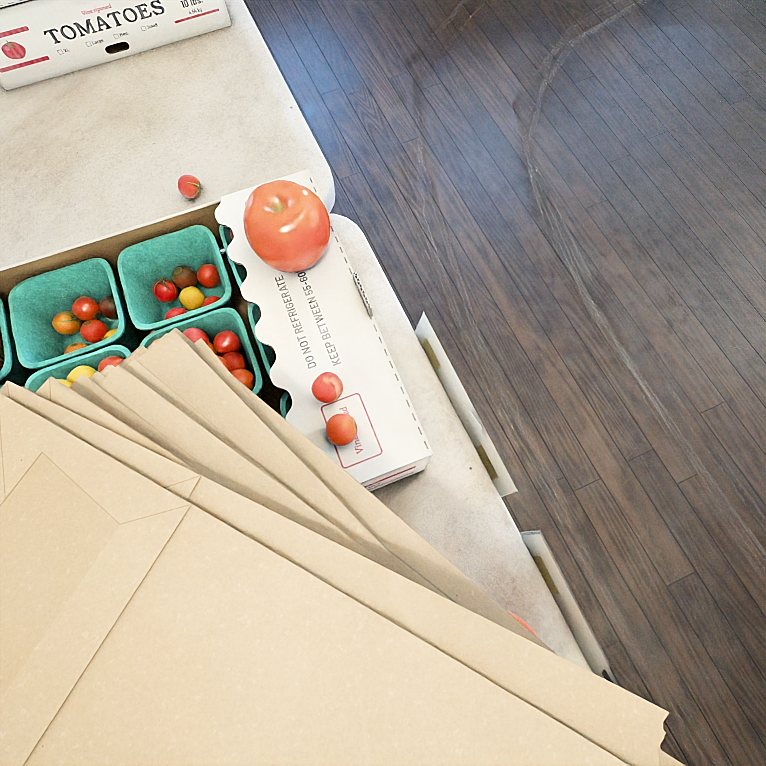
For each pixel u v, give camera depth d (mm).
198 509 210
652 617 1104
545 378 1301
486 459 508
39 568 201
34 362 464
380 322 547
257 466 243
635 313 1361
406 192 1516
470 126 1601
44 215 604
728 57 1680
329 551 207
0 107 665
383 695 186
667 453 1228
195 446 239
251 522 212
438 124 1606
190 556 203
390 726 182
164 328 470
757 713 1041
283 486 239
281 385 427
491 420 1264
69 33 644
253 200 421
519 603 448
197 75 681
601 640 1090
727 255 1419
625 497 1193
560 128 1591
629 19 1752
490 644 195
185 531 207
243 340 470
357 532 232
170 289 532
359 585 202
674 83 1646
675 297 1376
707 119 1591
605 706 187
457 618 198
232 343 484
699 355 1315
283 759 179
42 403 231
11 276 486
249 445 249
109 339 466
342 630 193
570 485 1205
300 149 634
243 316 548
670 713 1042
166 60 691
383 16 1782
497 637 195
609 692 189
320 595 198
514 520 1179
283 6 1808
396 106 1636
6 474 214
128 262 504
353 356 435
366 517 245
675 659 1076
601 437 1244
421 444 407
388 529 244
